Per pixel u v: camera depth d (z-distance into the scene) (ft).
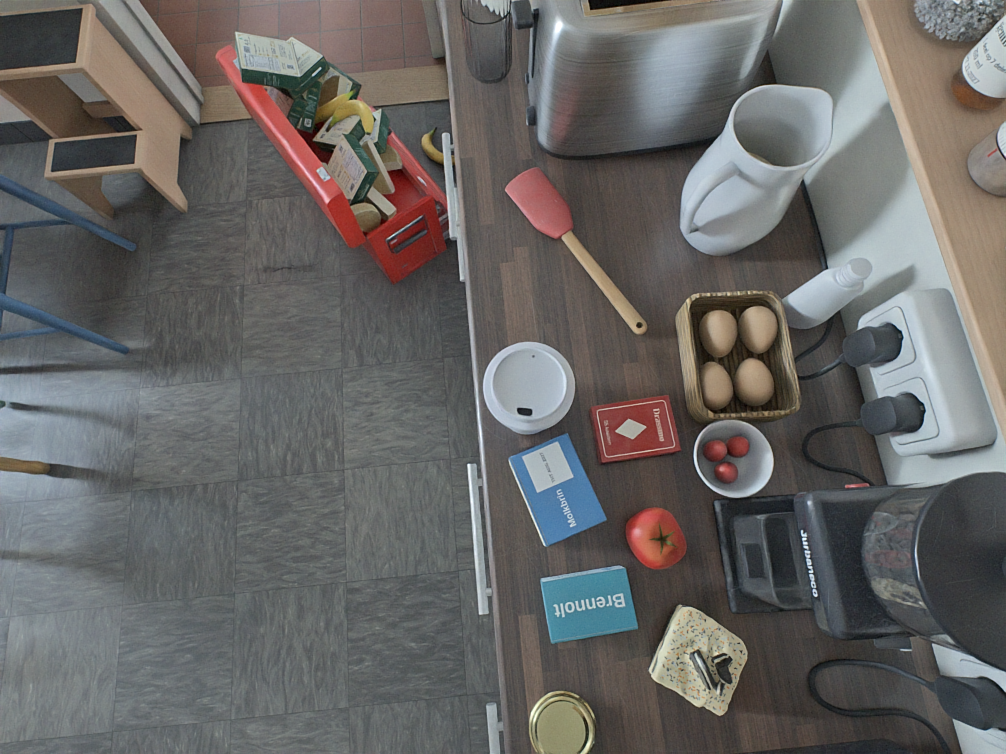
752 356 2.102
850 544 1.424
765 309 2.019
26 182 5.857
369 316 5.375
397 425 5.086
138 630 4.672
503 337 2.164
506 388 1.718
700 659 1.703
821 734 1.786
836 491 1.473
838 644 1.854
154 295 5.482
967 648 1.061
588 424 2.067
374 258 5.361
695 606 1.894
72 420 5.164
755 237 2.021
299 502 4.922
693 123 2.203
